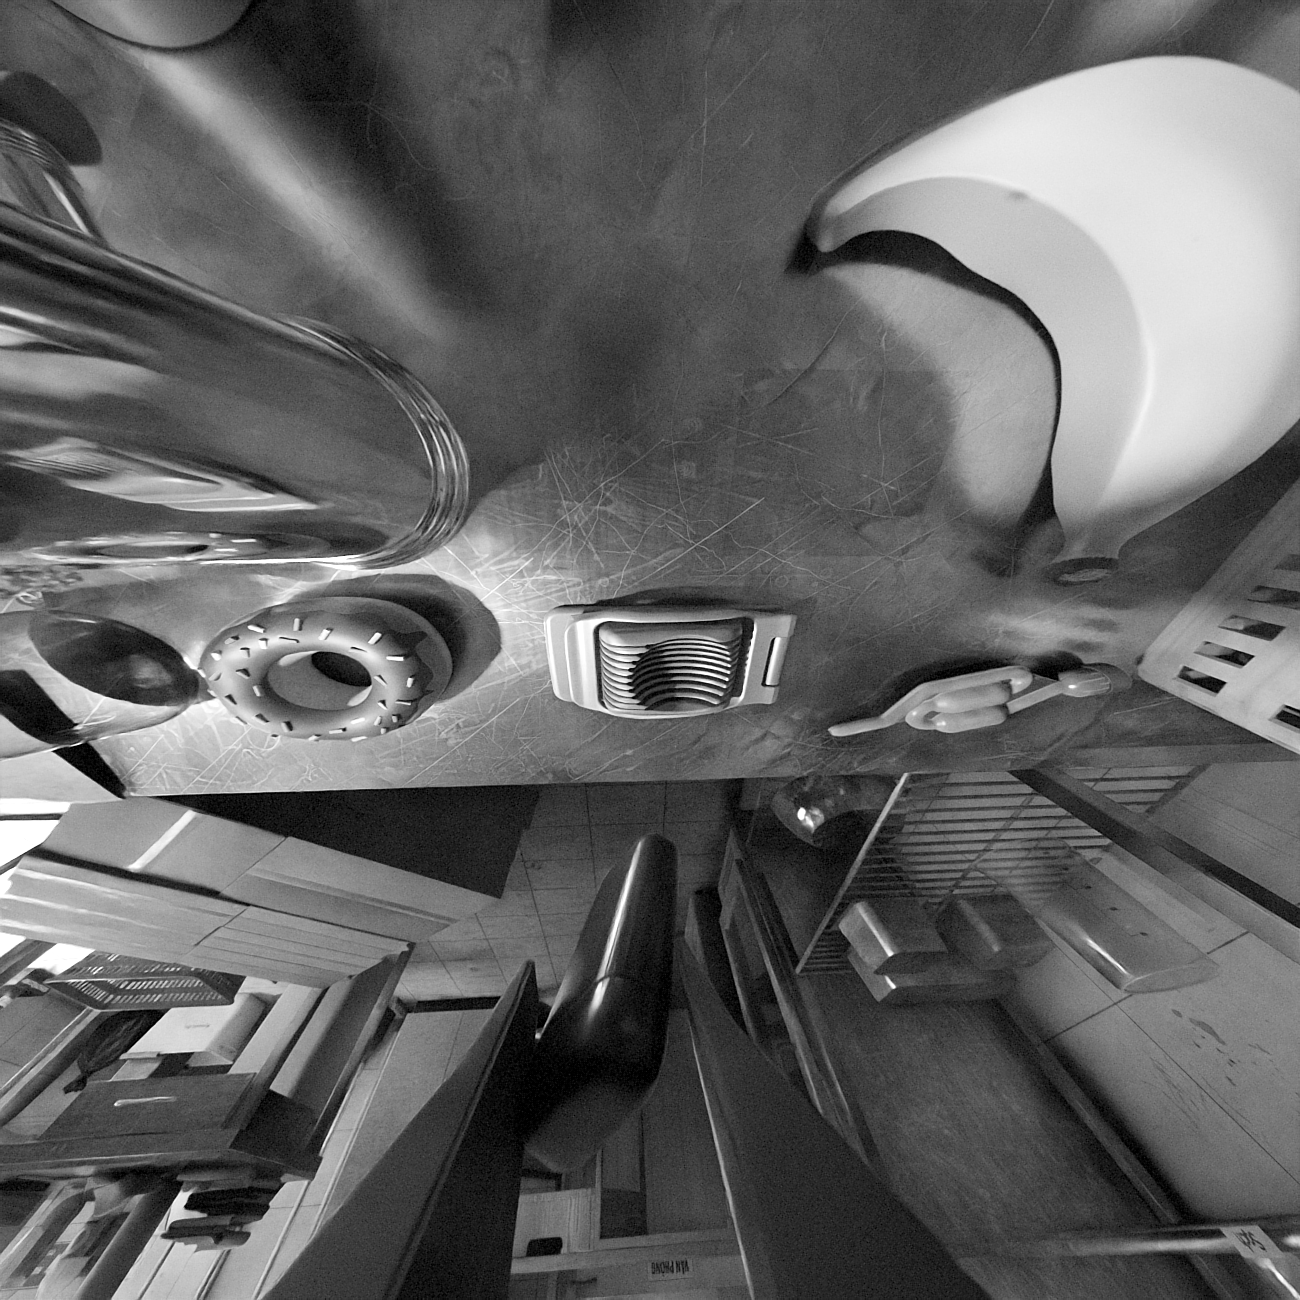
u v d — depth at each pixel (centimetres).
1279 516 17.6
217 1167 91.1
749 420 15.0
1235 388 11.3
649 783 140.2
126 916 84.3
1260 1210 56.6
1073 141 9.2
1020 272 12.2
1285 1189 54.3
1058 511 16.6
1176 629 20.8
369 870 79.7
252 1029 228.5
